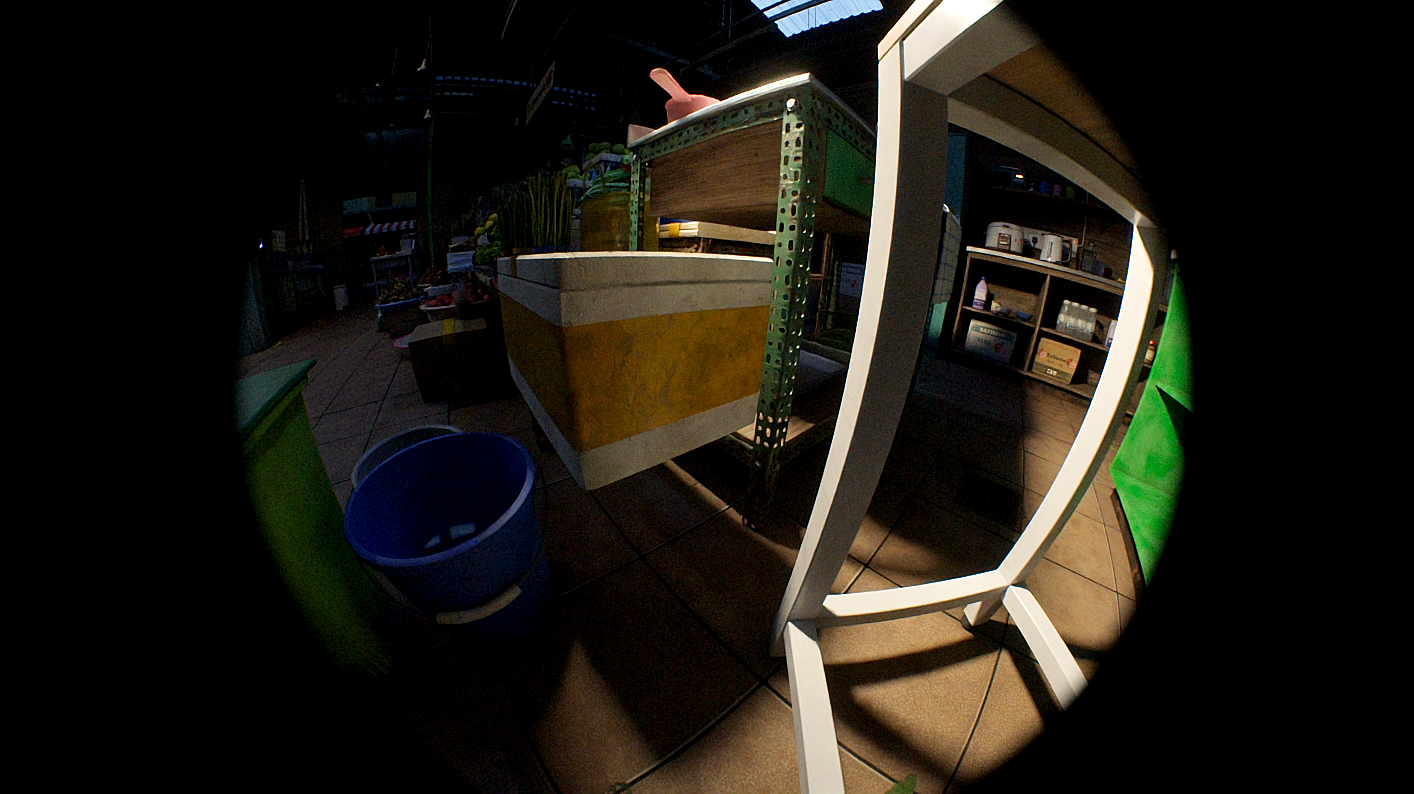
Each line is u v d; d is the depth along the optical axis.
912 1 2.284
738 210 0.584
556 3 3.724
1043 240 1.506
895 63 0.130
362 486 0.283
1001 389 1.502
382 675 0.221
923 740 0.230
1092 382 1.429
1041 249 1.541
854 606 0.329
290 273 2.008
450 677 0.270
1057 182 1.309
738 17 3.621
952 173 1.575
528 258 0.307
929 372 1.684
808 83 0.323
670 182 0.645
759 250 1.133
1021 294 1.738
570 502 0.657
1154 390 0.465
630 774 0.216
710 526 0.631
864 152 0.466
